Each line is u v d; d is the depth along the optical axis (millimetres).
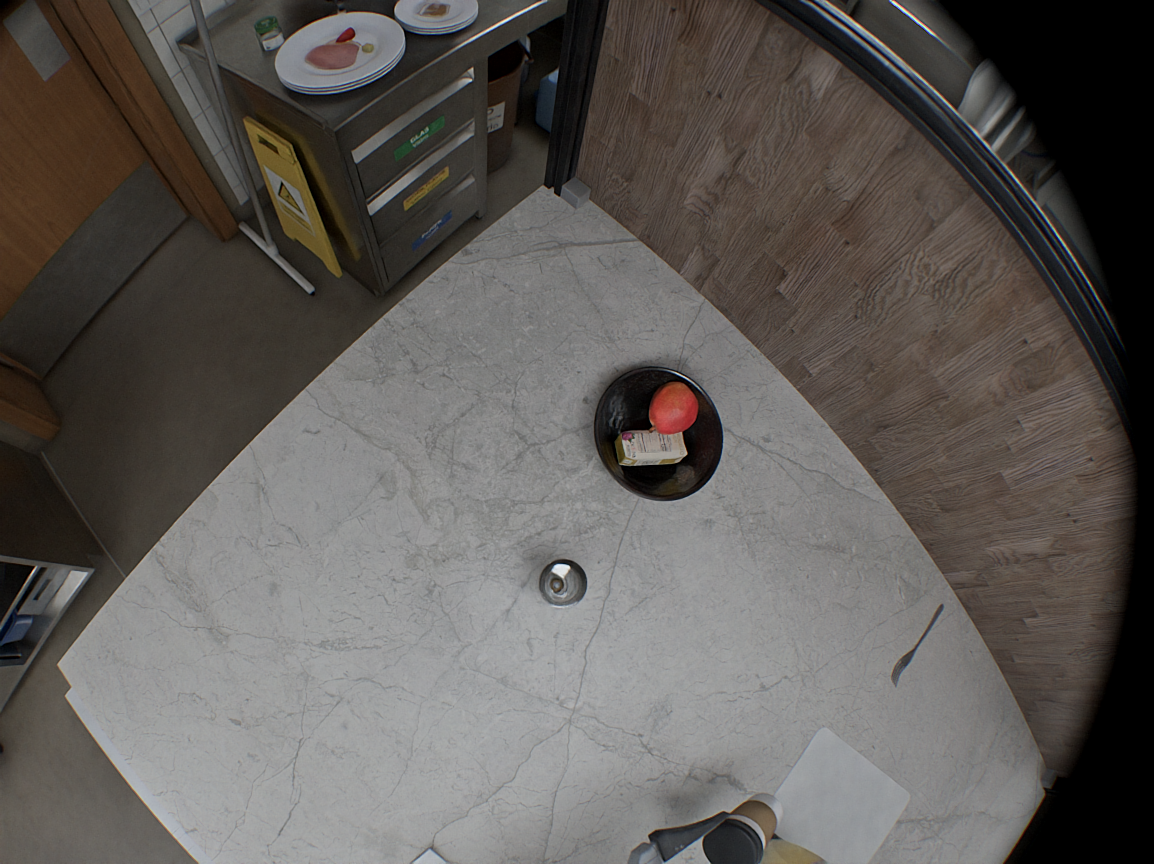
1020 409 522
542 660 894
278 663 897
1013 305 443
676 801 847
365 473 947
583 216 1025
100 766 1691
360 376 975
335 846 842
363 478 946
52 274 1646
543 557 921
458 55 1135
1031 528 605
